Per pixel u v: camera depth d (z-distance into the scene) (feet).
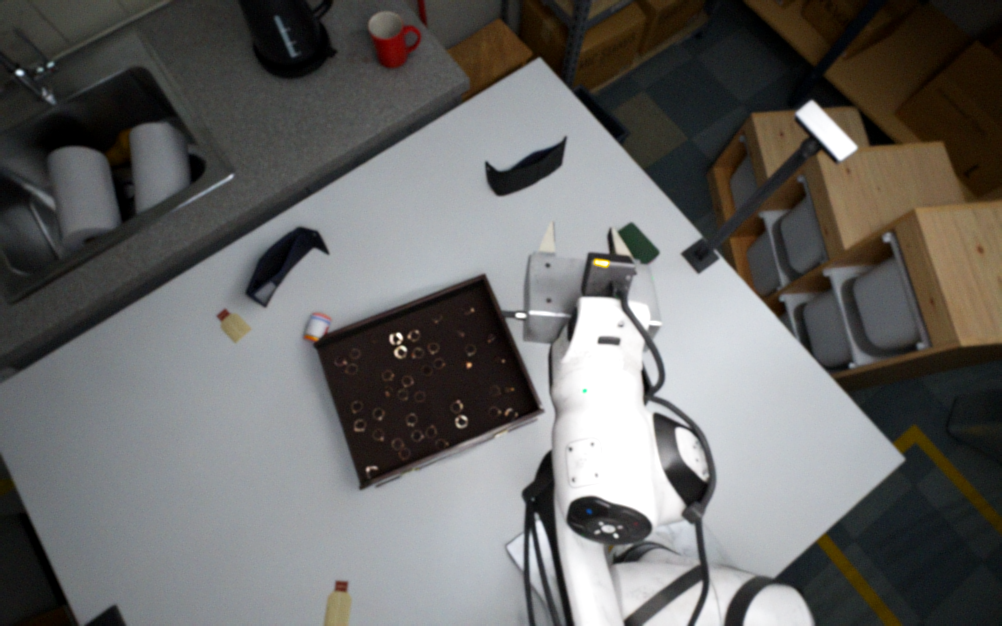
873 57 7.121
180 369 3.554
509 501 3.330
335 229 3.848
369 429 3.001
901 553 5.992
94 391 3.510
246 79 4.183
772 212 6.123
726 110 7.637
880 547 6.009
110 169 4.580
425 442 2.983
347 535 3.269
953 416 6.353
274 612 3.148
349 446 2.975
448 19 6.542
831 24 6.997
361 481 2.922
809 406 3.506
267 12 3.681
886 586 5.896
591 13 5.813
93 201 4.098
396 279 3.742
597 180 3.972
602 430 1.444
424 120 4.520
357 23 4.342
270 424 3.456
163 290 3.710
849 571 5.932
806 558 5.972
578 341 1.586
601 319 1.539
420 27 4.334
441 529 3.282
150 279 3.834
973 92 5.963
